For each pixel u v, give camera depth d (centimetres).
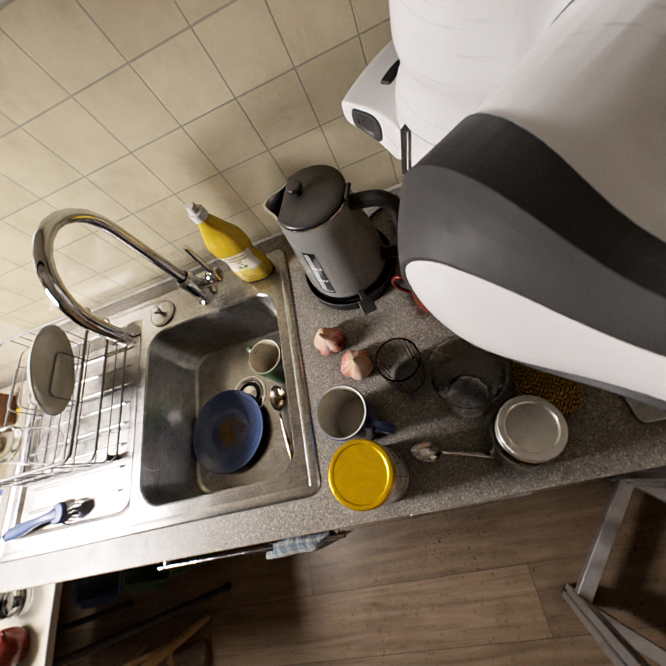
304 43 49.7
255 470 79.0
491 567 118.9
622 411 48.5
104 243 75.2
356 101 25.4
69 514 70.8
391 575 127.5
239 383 88.7
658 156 8.9
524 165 9.5
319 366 66.5
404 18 15.4
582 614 90.5
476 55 14.9
